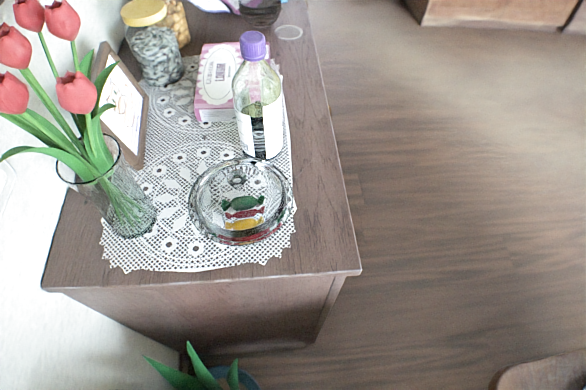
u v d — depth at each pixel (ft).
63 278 1.470
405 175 5.152
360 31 7.331
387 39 7.183
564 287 4.166
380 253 4.436
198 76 2.074
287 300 1.974
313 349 3.772
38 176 1.513
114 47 2.403
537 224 4.701
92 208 1.679
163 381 2.948
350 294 4.129
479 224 4.694
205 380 2.053
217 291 1.718
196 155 1.880
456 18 7.300
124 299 1.734
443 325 3.925
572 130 5.809
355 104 6.011
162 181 1.778
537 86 6.480
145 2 1.883
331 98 6.088
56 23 0.868
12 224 1.316
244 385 3.013
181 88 2.185
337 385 3.564
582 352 1.480
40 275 1.472
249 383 2.997
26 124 1.062
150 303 1.824
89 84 0.827
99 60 1.626
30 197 1.446
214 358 3.697
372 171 5.185
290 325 2.616
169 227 1.624
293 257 1.553
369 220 4.708
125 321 2.157
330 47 6.963
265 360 3.699
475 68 6.712
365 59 6.756
